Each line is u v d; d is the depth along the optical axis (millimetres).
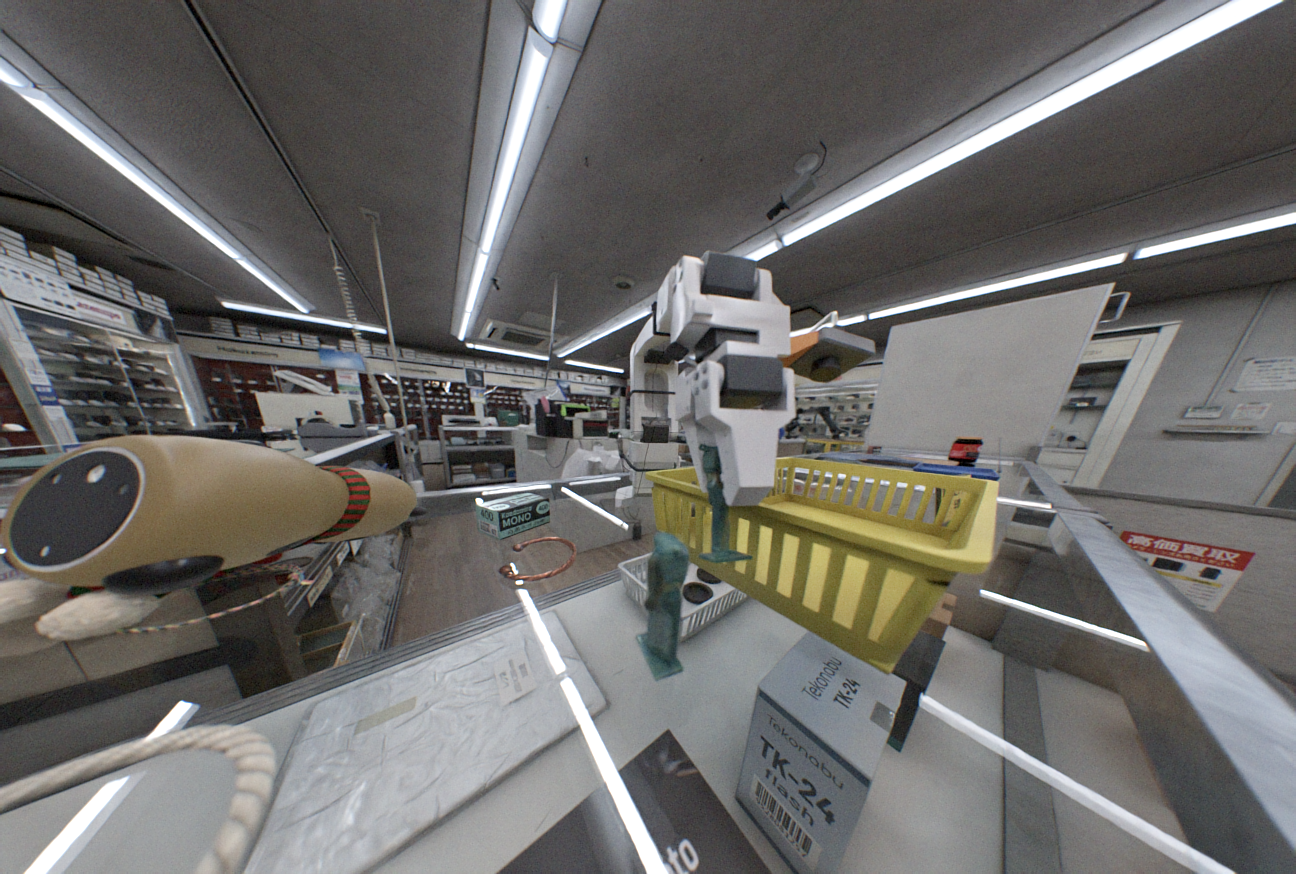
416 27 777
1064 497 470
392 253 1867
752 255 1684
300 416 1573
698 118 984
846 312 2570
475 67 862
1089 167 1117
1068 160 1091
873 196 1222
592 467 1469
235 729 86
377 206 1450
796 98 915
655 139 1062
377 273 2137
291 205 1462
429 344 4197
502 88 895
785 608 151
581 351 4322
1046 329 1046
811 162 1125
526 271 2039
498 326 3198
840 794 177
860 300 2324
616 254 1797
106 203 1491
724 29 761
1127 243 1544
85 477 129
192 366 3034
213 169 1258
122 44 834
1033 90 859
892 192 1194
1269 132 970
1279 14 703
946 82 861
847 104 928
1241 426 1959
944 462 953
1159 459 2232
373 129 1059
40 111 1020
